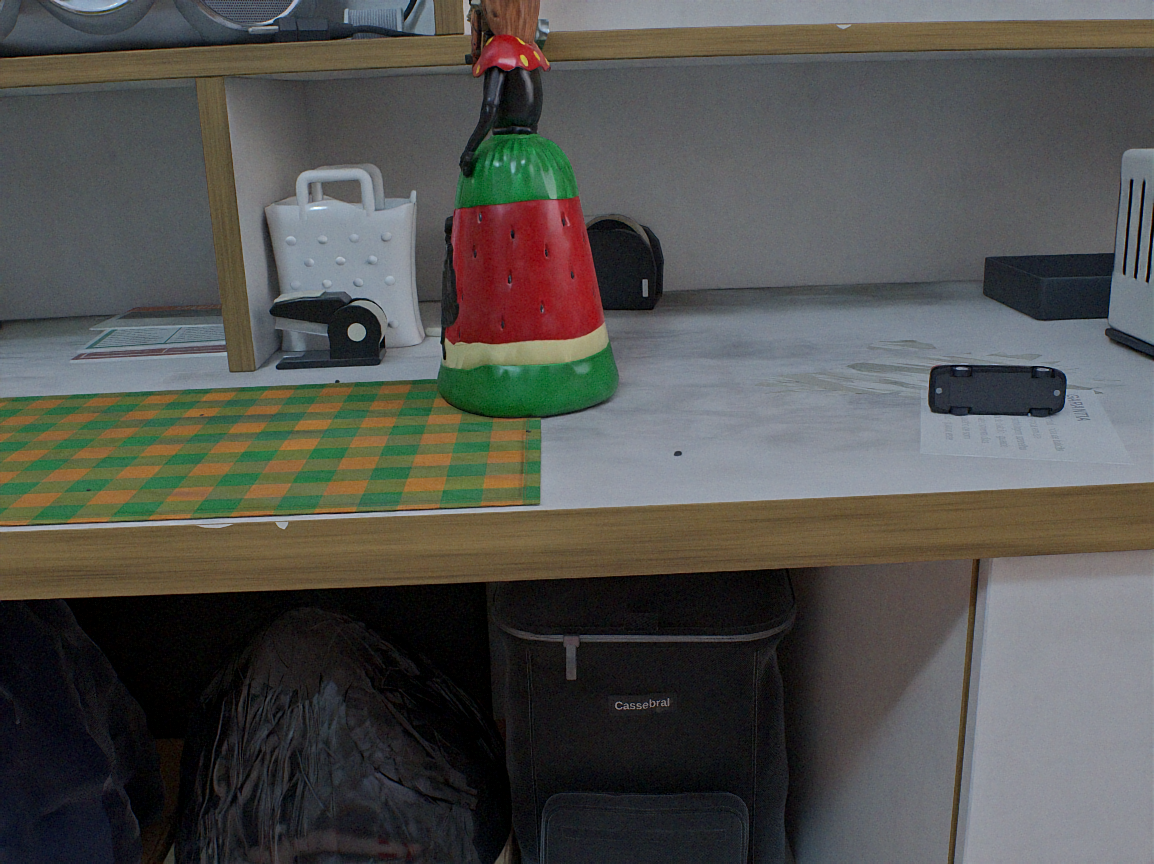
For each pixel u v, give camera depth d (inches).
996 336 33.70
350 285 34.12
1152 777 23.90
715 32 30.20
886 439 24.28
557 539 21.06
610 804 35.99
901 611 28.16
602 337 27.79
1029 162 42.09
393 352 34.40
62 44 31.04
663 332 35.72
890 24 30.26
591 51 30.25
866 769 32.00
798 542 21.22
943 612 25.00
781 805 38.46
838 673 34.97
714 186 42.03
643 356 32.69
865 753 32.06
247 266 32.04
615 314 38.99
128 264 42.19
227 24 31.07
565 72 40.71
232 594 44.33
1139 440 23.60
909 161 41.96
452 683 39.30
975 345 32.64
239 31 31.46
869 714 31.50
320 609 36.61
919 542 21.30
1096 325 34.77
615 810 35.79
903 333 34.52
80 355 35.18
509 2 25.51
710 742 36.54
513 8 25.60
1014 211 42.60
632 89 40.95
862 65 40.93
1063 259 39.93
